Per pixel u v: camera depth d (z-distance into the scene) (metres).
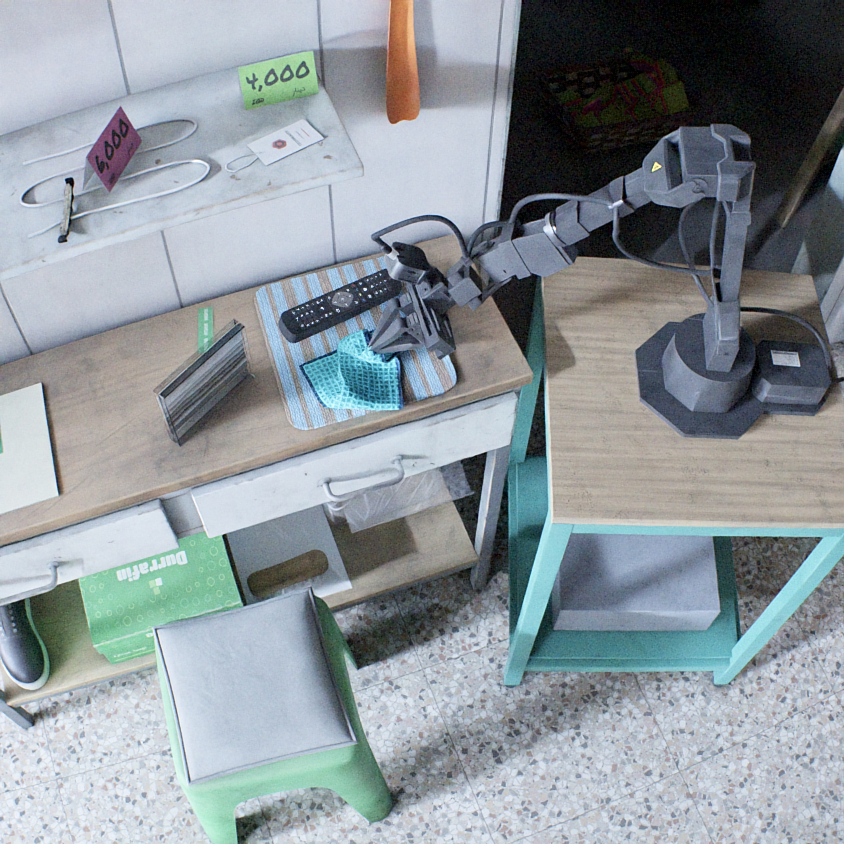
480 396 1.352
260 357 1.357
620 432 1.332
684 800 1.745
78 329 1.367
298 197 1.333
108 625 1.621
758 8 3.333
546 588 1.448
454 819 1.721
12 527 1.191
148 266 1.325
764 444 1.329
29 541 1.227
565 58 3.035
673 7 3.278
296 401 1.312
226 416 1.300
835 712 1.844
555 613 1.761
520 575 1.850
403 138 1.315
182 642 1.460
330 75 1.176
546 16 3.182
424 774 1.769
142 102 1.066
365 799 1.574
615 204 1.083
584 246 2.542
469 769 1.778
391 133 1.299
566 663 1.767
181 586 1.671
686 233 2.590
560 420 1.340
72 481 1.234
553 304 1.456
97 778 1.722
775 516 1.265
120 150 0.985
